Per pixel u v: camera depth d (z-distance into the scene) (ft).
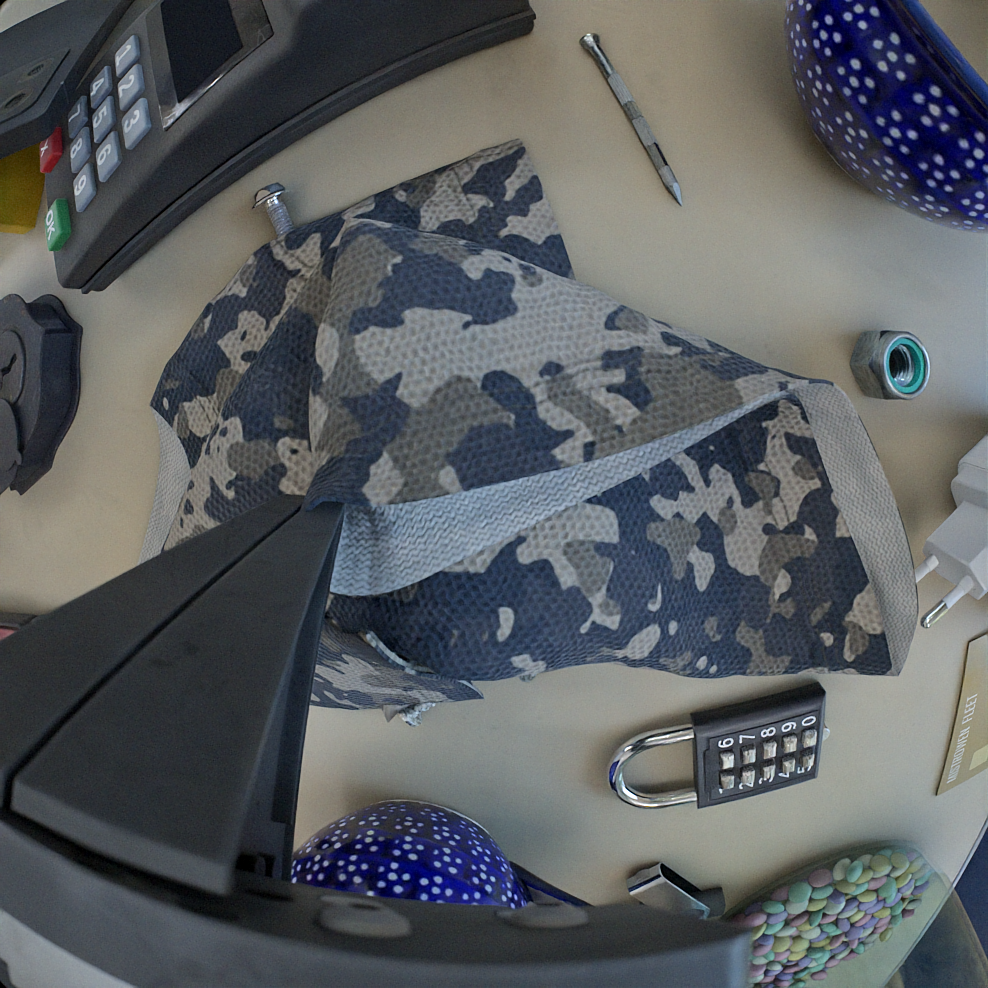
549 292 0.387
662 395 0.376
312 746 0.602
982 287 0.386
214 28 0.287
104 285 0.475
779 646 0.452
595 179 0.428
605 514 0.420
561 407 0.377
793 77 0.314
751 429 0.452
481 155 0.427
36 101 0.271
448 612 0.382
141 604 0.179
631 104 0.393
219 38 0.289
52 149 0.356
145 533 0.566
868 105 0.241
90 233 0.383
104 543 0.581
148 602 0.182
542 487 0.401
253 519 0.307
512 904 0.461
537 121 0.420
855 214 0.398
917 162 0.247
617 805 0.569
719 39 0.371
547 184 0.434
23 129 0.269
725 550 0.467
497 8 0.327
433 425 0.367
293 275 0.444
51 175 0.383
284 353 0.409
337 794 0.618
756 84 0.380
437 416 0.367
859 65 0.221
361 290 0.365
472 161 0.429
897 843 0.550
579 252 0.445
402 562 0.388
